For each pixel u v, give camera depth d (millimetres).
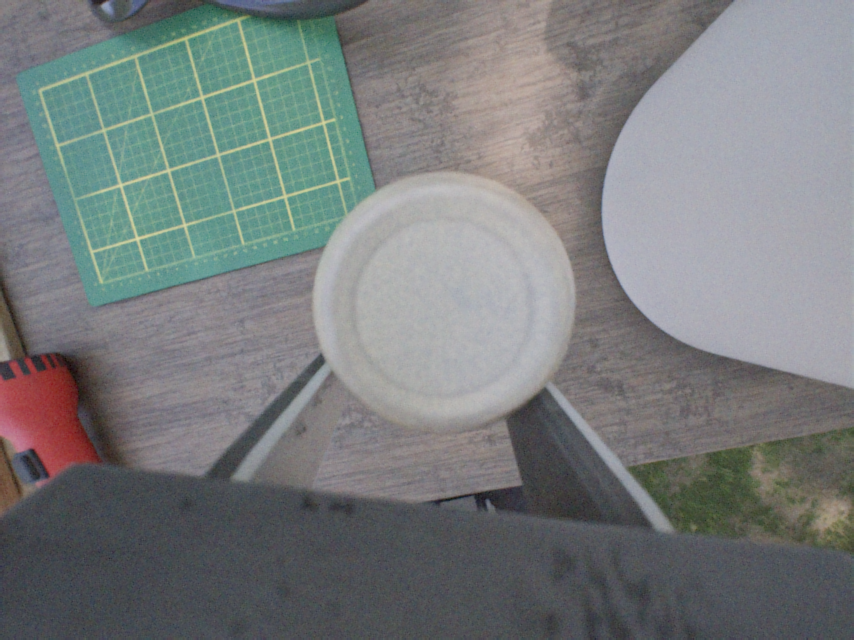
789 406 225
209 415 261
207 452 265
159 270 247
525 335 64
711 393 228
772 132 103
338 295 64
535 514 66
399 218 62
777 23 104
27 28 237
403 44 218
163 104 233
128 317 257
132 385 263
